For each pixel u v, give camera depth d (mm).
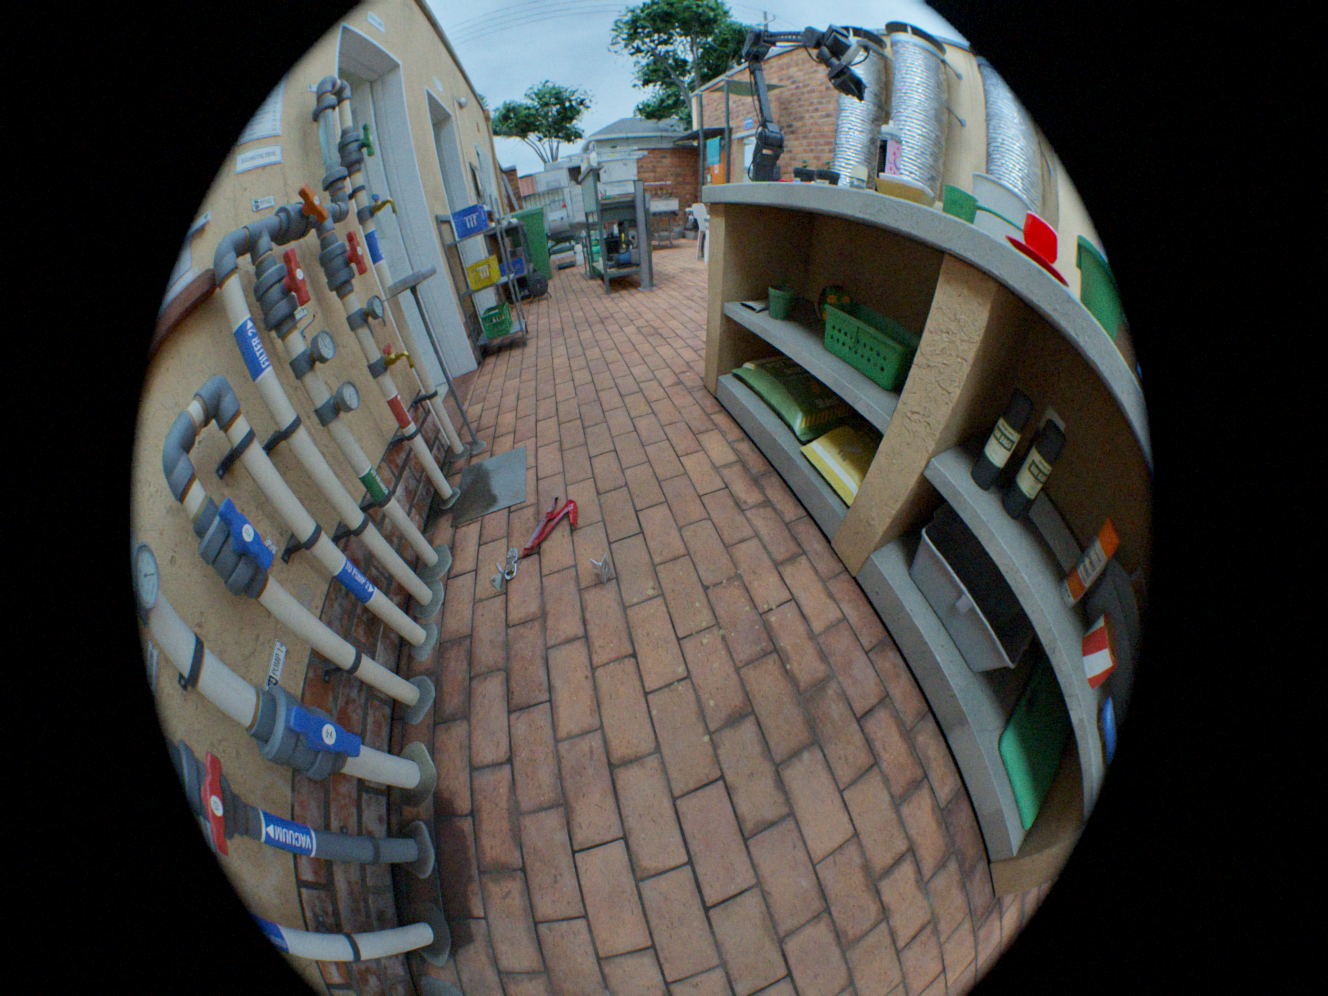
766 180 783
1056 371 268
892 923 250
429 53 769
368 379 778
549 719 627
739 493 1004
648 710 630
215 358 172
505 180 4688
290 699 259
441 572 897
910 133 1188
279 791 201
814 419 976
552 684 677
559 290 3489
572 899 400
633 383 1564
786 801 480
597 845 468
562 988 275
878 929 256
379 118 707
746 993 249
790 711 588
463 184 2054
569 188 4062
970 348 313
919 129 1084
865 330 612
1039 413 358
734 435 1208
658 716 618
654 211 4700
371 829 386
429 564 891
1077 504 262
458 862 424
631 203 2454
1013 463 439
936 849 311
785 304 901
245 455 251
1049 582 250
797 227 956
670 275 3417
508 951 316
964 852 267
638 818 496
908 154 1347
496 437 1381
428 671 700
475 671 701
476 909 365
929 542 531
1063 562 254
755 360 1216
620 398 1473
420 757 553
